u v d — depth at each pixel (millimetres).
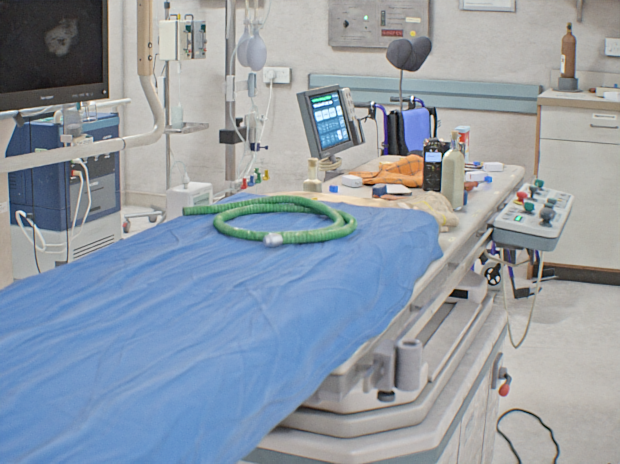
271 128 5406
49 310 1135
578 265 4182
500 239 1983
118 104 3687
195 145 5650
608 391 2926
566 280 4257
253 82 2092
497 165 2654
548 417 2754
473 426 1899
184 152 5692
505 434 2652
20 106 2112
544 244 1950
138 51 2451
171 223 1609
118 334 1054
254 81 2106
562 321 3672
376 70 5067
